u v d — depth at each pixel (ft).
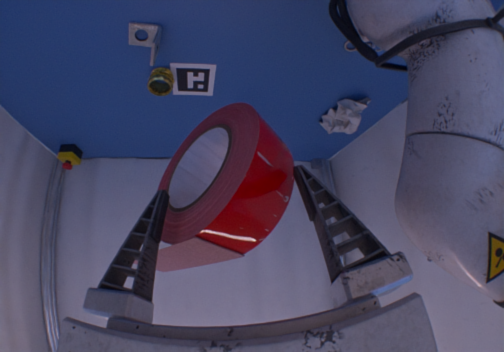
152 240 0.292
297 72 1.195
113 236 1.983
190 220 0.324
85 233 1.913
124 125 1.648
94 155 2.134
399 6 0.178
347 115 1.460
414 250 1.234
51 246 1.683
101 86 1.152
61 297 1.569
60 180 1.962
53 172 1.897
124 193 2.157
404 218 0.278
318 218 0.255
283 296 2.057
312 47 0.987
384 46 0.284
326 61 1.081
